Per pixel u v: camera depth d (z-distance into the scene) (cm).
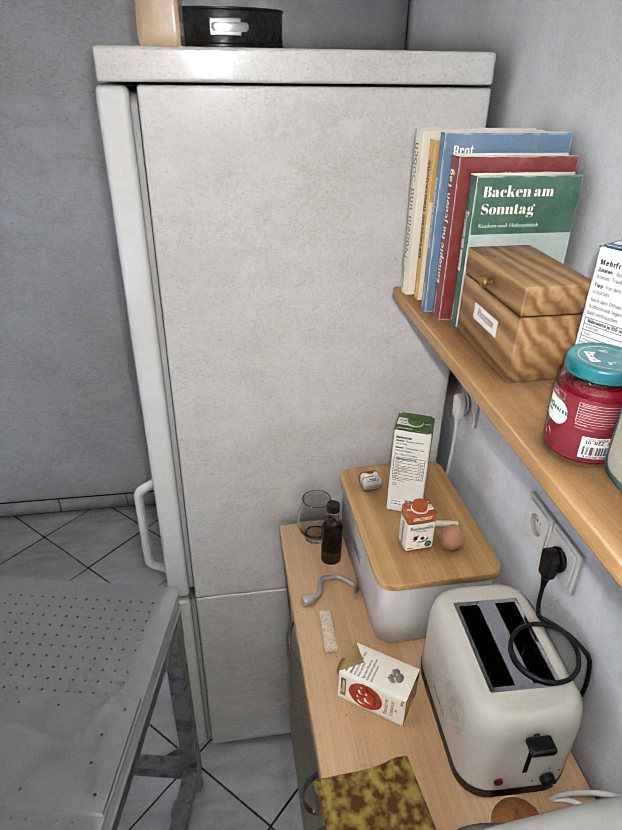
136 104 96.9
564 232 84.9
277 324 118.4
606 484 57.2
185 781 167.8
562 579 94.7
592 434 57.1
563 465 59.7
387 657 102.7
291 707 171.8
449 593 99.6
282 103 98.9
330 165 104.9
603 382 54.8
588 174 83.1
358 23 148.6
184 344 117.5
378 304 119.5
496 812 84.6
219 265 110.8
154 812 171.3
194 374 121.1
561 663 88.5
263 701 177.8
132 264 108.3
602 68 78.7
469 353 81.8
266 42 122.9
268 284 114.0
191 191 103.6
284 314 117.5
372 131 103.1
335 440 134.5
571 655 95.4
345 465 138.4
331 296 117.1
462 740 87.1
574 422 57.5
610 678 85.7
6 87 195.6
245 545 146.1
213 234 107.8
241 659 166.9
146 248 107.7
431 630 99.3
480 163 81.0
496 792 88.6
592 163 82.1
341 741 97.2
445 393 132.6
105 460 272.1
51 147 206.2
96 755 104.5
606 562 50.1
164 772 171.0
